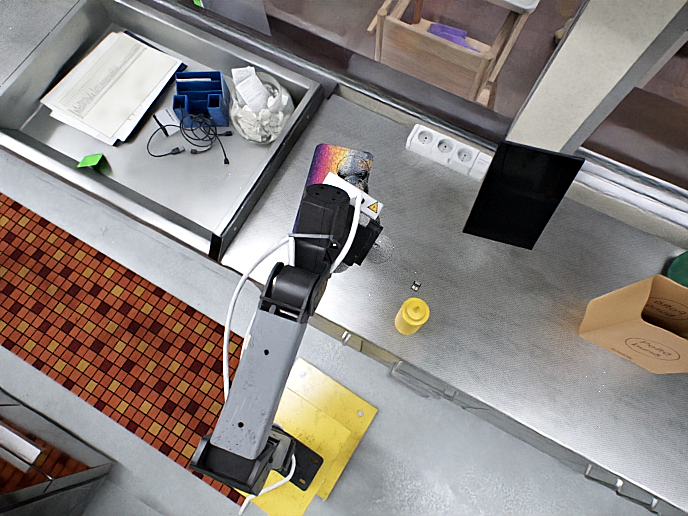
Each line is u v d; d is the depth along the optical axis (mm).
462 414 1685
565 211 1080
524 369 968
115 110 1214
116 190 1106
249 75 1088
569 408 943
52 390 1729
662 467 908
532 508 1589
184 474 1633
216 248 1028
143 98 1225
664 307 880
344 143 1144
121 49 1275
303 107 1113
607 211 1128
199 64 1278
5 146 1140
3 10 1303
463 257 1047
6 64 1246
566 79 846
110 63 1261
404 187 1104
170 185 1162
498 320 1001
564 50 796
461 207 1086
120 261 1885
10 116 1177
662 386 955
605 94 834
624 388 955
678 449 918
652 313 925
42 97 1232
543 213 937
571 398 950
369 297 1020
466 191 1099
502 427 1442
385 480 1620
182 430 1675
